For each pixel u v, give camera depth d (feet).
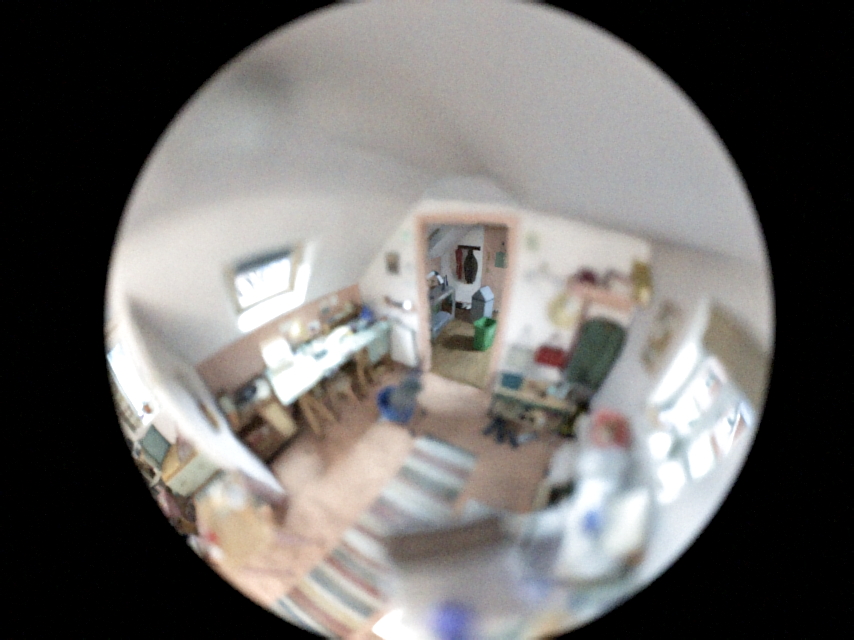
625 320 3.989
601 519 1.154
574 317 4.724
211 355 2.913
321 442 5.228
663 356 2.085
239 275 3.037
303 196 2.504
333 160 2.251
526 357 6.001
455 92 0.651
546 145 0.755
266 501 2.302
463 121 1.260
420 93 0.938
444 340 11.693
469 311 15.543
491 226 12.825
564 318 4.660
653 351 2.506
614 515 0.999
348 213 4.001
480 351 10.656
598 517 1.165
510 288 5.505
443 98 0.859
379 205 4.585
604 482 1.867
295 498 3.016
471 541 1.185
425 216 5.709
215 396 2.755
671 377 1.758
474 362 9.795
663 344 2.167
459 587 0.688
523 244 4.747
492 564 0.991
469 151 2.912
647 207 0.947
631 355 3.516
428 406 7.268
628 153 0.405
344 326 7.689
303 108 0.808
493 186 4.395
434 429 6.288
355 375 8.701
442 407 7.228
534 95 0.323
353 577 1.270
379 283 8.033
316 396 6.238
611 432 2.842
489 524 1.377
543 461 4.712
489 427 6.106
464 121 1.242
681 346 1.567
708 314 0.910
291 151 1.477
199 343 2.212
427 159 3.444
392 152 2.879
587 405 5.320
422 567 0.863
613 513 1.050
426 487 4.282
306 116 0.984
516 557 1.023
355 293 8.694
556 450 4.977
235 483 1.387
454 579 0.820
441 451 5.461
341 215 3.877
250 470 2.232
